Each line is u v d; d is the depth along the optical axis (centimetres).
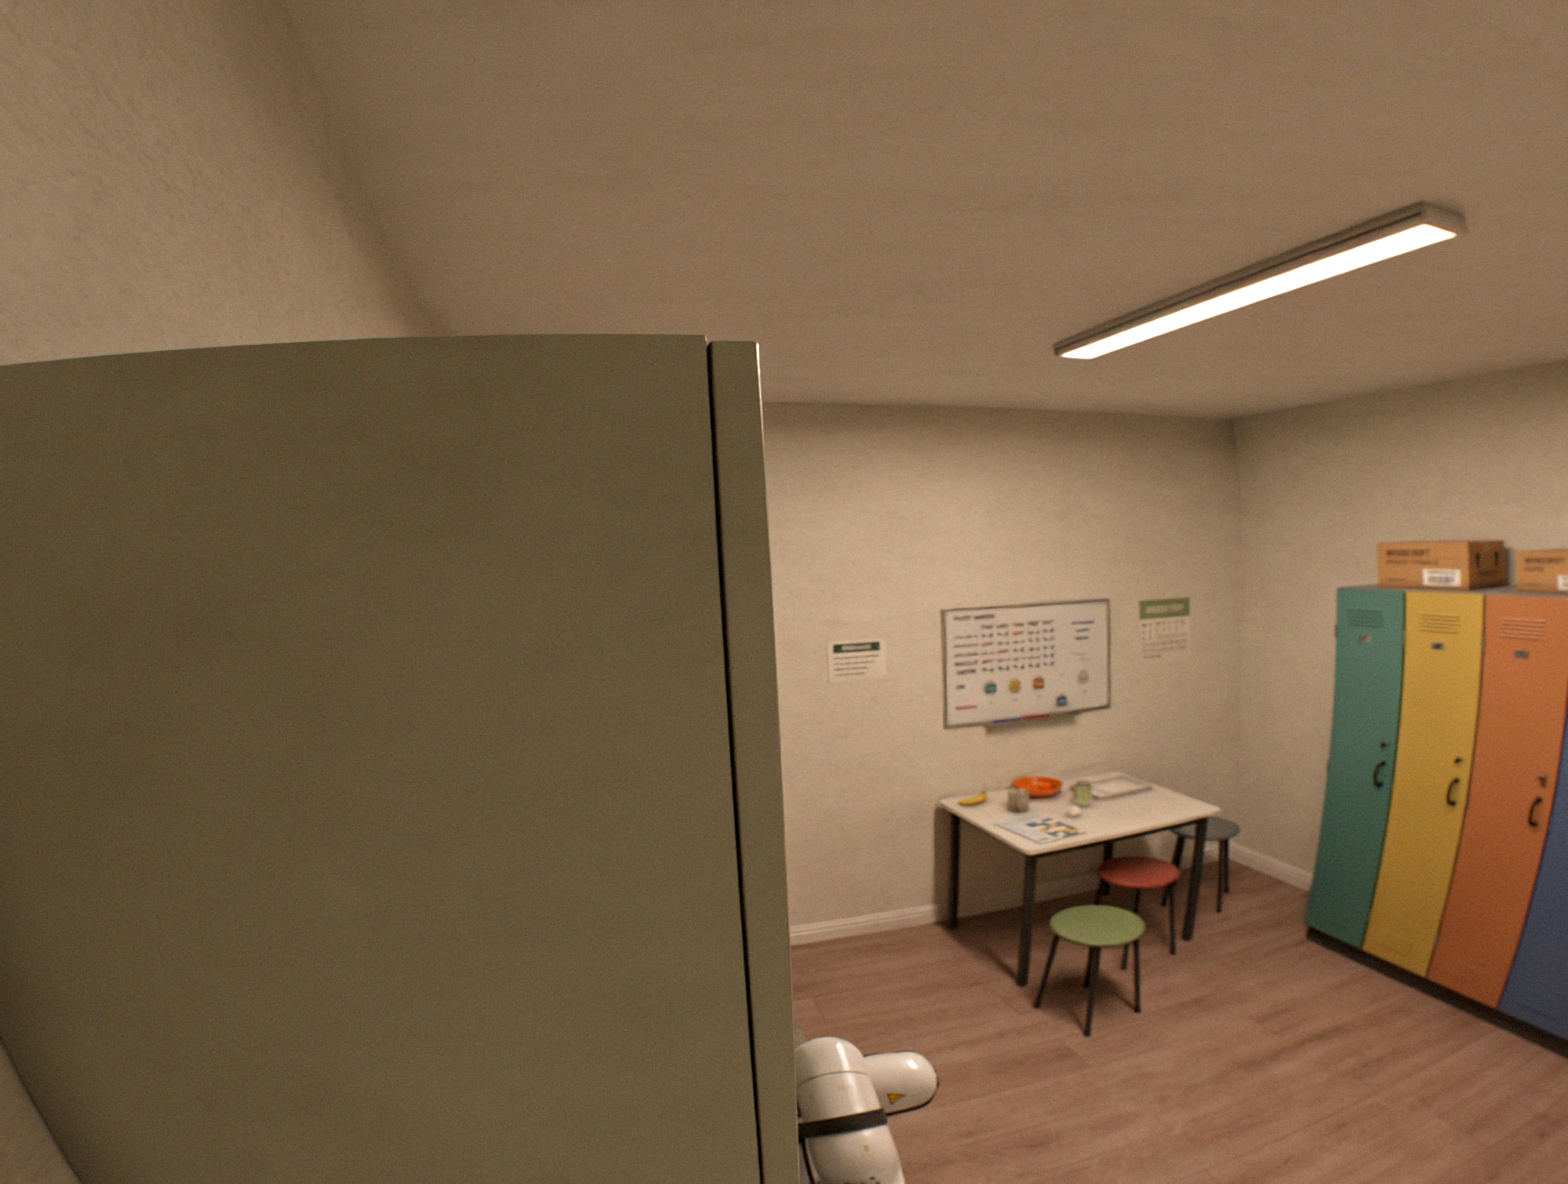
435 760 27.5
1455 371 233.3
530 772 28.3
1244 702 366.6
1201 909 316.2
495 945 28.1
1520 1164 121.4
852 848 325.1
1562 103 67.5
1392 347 207.4
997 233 137.1
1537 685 189.3
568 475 28.3
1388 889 236.0
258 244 64.9
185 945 25.4
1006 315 192.6
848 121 95.7
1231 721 367.9
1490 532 238.8
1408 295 157.0
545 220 125.8
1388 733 243.4
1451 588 227.0
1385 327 186.2
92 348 38.8
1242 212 120.2
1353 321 183.1
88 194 35.7
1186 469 357.0
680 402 29.1
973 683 333.3
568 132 95.8
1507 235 113.9
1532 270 129.5
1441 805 219.6
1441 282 145.2
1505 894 191.0
